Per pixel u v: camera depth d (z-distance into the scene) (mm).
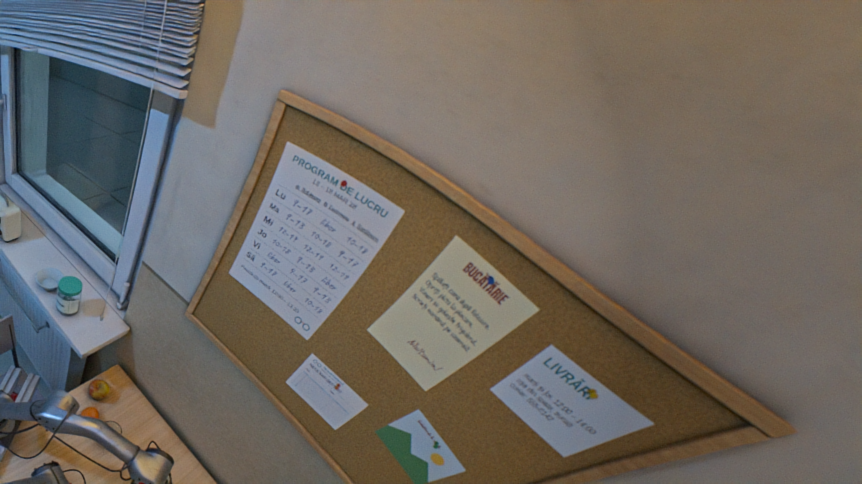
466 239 239
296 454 604
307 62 359
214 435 861
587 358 121
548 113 124
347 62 308
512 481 190
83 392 1133
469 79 183
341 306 439
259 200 524
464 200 228
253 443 725
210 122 561
